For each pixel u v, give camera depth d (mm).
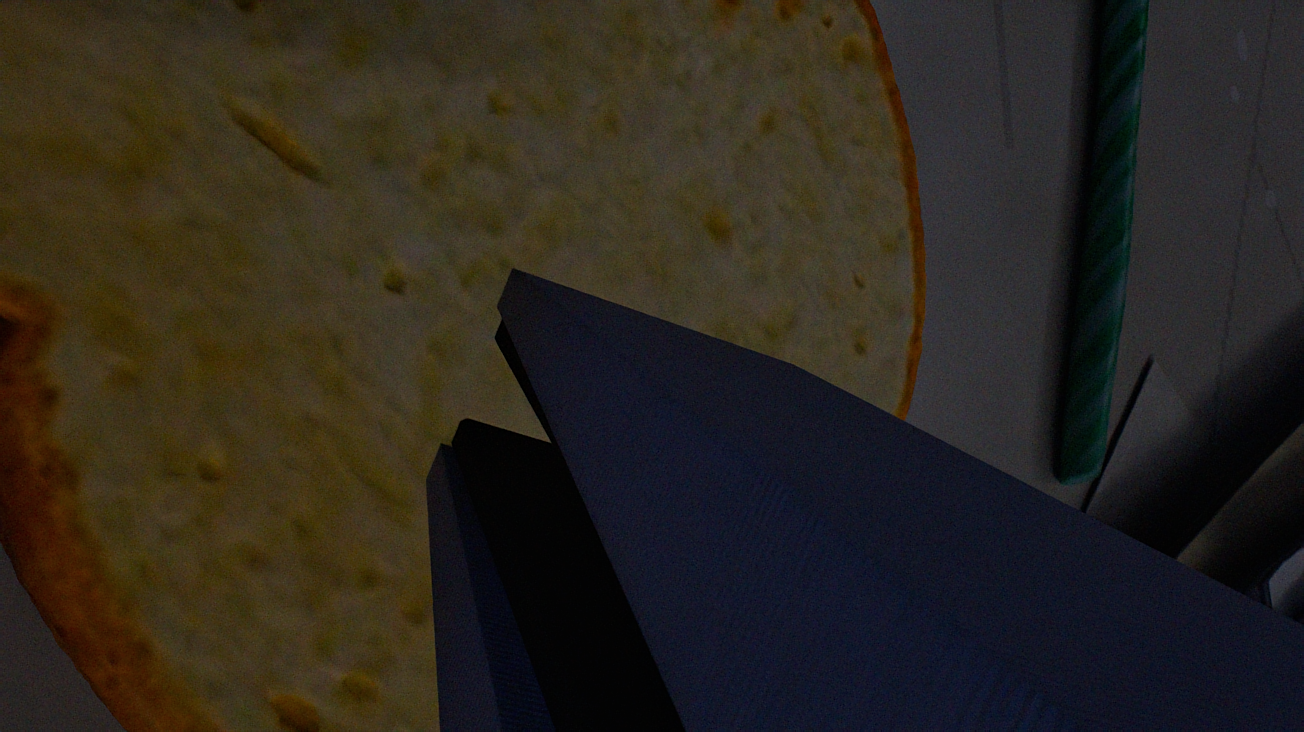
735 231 130
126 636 90
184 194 97
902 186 146
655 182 125
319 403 101
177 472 94
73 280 91
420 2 112
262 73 102
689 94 129
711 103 131
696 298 126
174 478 94
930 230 182
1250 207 237
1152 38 224
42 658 107
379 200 106
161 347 95
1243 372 228
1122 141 203
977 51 194
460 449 65
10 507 88
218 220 98
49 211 91
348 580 101
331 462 102
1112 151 203
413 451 106
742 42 134
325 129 104
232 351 98
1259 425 229
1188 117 228
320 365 102
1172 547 195
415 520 105
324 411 102
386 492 104
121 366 93
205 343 97
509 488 60
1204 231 226
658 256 124
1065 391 196
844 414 54
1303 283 246
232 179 99
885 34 181
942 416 179
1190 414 215
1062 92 206
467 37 114
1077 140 206
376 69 108
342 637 100
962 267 185
